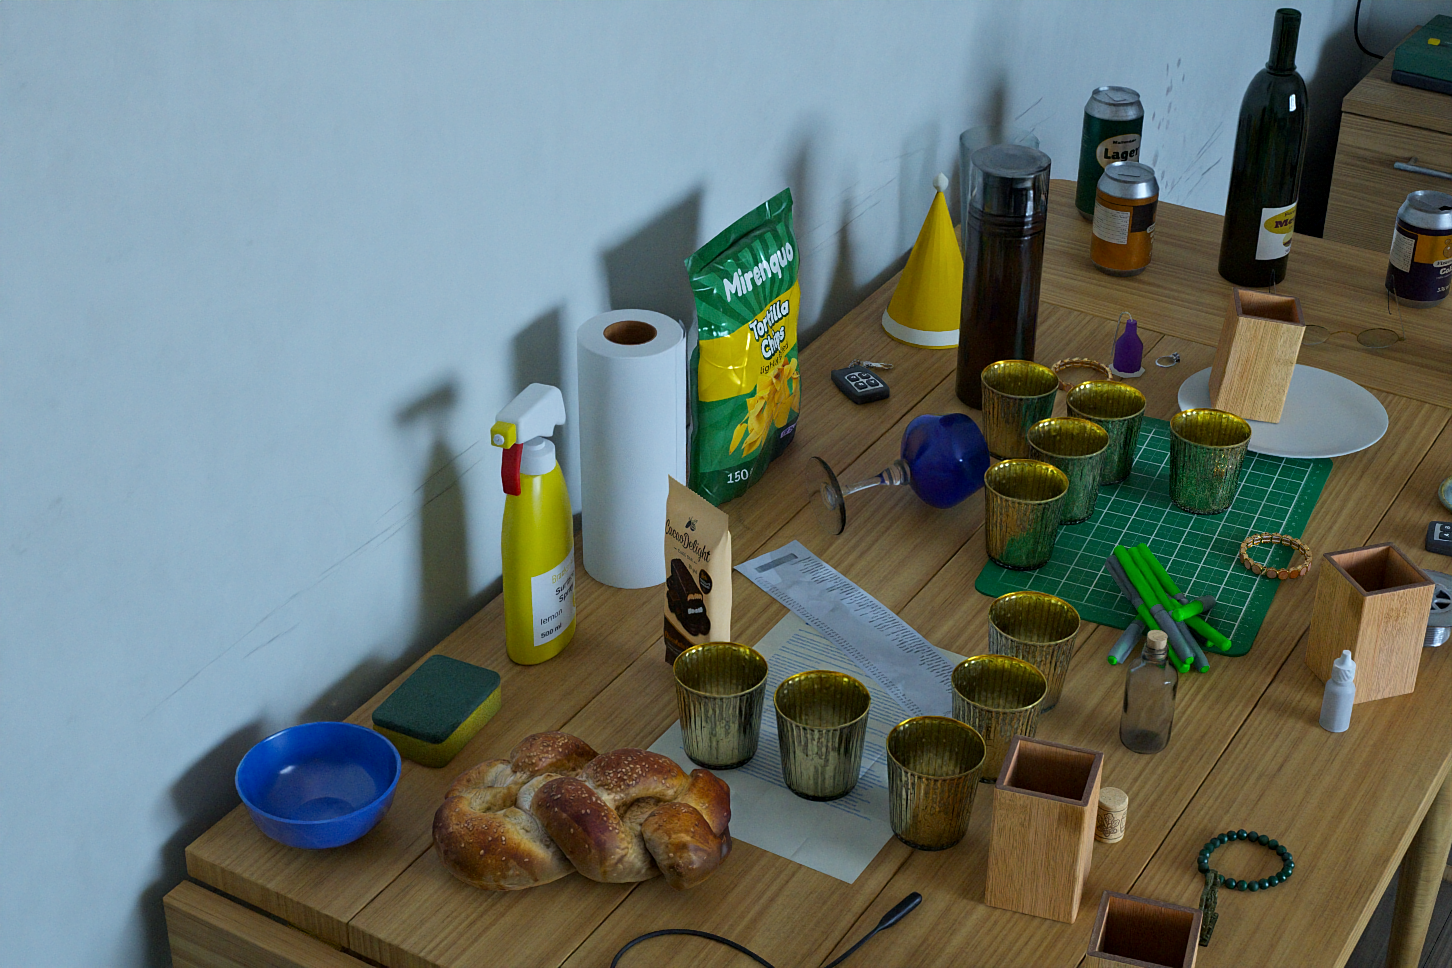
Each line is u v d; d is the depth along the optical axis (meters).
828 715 1.764
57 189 1.422
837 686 1.751
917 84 2.480
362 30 1.637
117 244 1.481
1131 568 1.936
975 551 2.037
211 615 1.672
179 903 1.673
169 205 1.513
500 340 1.905
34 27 1.369
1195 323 2.421
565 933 1.610
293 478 1.712
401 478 1.835
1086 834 1.596
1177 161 3.334
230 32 1.518
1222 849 1.695
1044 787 1.646
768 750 1.790
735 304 2.005
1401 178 3.678
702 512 1.774
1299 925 1.626
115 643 1.588
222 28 1.510
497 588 2.011
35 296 1.431
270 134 1.581
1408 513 2.100
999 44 2.644
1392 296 2.466
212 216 1.553
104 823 1.632
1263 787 1.758
